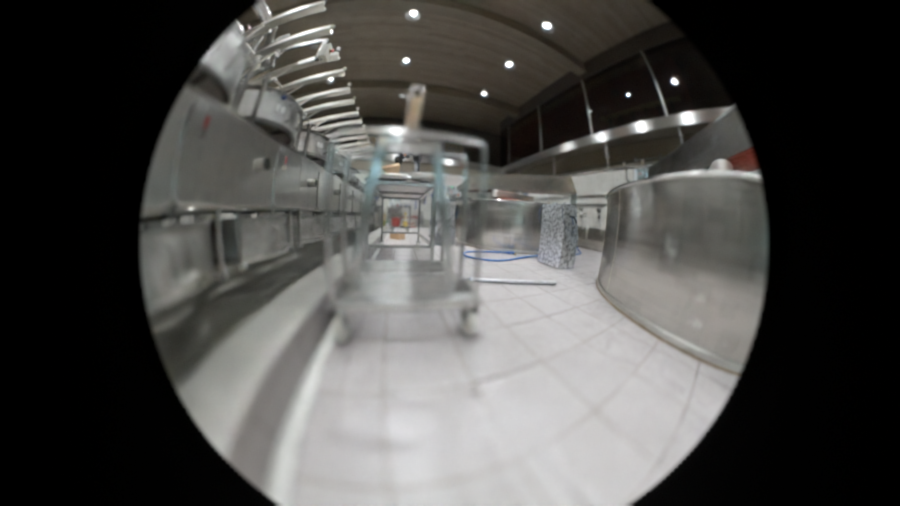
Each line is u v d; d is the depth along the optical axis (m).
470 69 4.203
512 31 2.223
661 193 0.601
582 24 1.492
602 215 3.788
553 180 3.501
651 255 0.696
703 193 0.324
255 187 0.582
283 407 0.214
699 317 0.322
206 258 0.284
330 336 0.631
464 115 7.368
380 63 3.700
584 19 1.321
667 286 0.556
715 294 0.256
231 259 0.499
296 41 0.560
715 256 0.277
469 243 3.610
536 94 5.000
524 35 2.269
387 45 2.973
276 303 0.486
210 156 0.240
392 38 2.732
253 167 0.532
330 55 0.881
